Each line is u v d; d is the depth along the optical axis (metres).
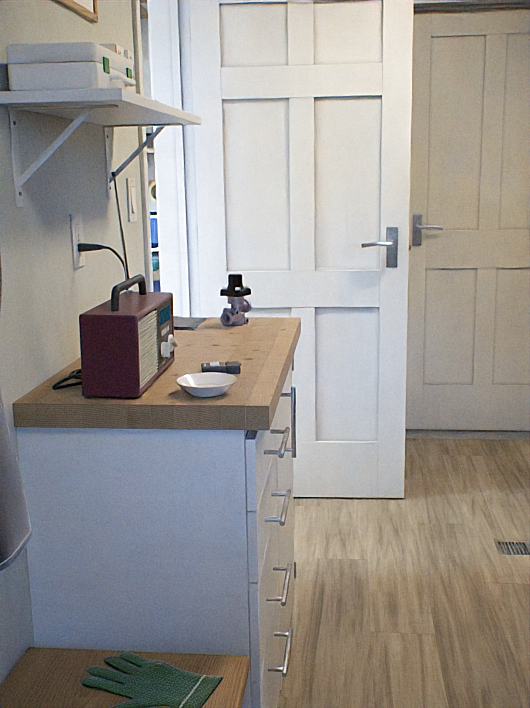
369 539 2.965
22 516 1.093
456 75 3.827
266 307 3.187
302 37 2.969
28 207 1.517
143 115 1.677
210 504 1.458
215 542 1.472
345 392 3.251
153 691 1.350
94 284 1.906
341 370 3.234
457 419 4.159
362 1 2.942
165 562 1.491
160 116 1.713
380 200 3.085
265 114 3.047
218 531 1.467
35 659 1.454
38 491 1.486
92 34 1.887
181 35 3.039
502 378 4.105
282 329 2.082
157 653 1.464
